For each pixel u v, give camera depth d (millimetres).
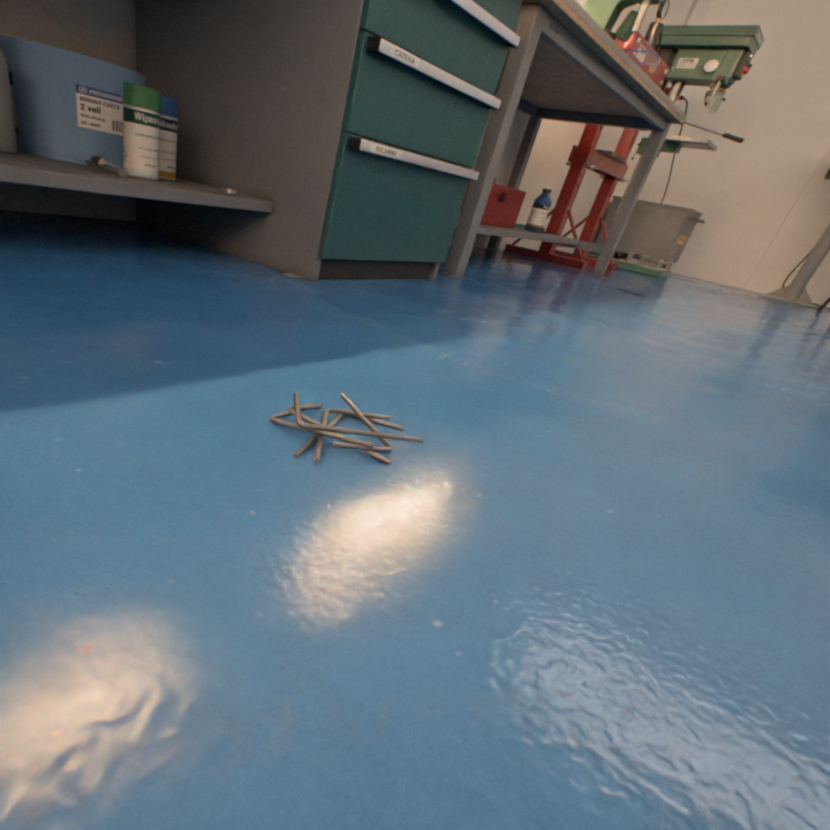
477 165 1679
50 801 215
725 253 4299
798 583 460
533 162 3224
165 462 451
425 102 1259
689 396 960
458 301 1412
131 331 735
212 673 277
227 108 1300
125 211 1632
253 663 287
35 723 240
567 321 1439
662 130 2577
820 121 3800
